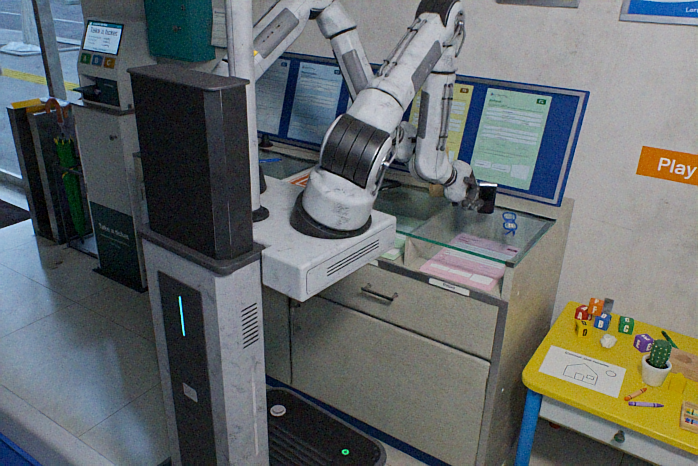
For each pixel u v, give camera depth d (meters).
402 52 1.252
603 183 1.886
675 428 1.511
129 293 3.003
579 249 2.002
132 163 2.780
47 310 2.850
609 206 1.899
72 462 0.994
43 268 3.219
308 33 2.321
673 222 1.809
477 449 1.813
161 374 1.417
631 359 1.766
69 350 2.572
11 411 1.090
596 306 1.891
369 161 1.142
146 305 2.906
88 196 3.032
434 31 1.293
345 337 1.968
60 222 3.432
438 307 1.712
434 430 1.884
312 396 2.197
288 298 2.081
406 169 2.132
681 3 1.608
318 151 2.340
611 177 1.866
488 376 1.699
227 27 1.157
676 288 1.869
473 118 2.004
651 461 1.575
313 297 1.993
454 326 1.703
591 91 1.814
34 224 3.563
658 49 1.679
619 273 1.954
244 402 1.284
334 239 1.234
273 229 1.272
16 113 3.329
